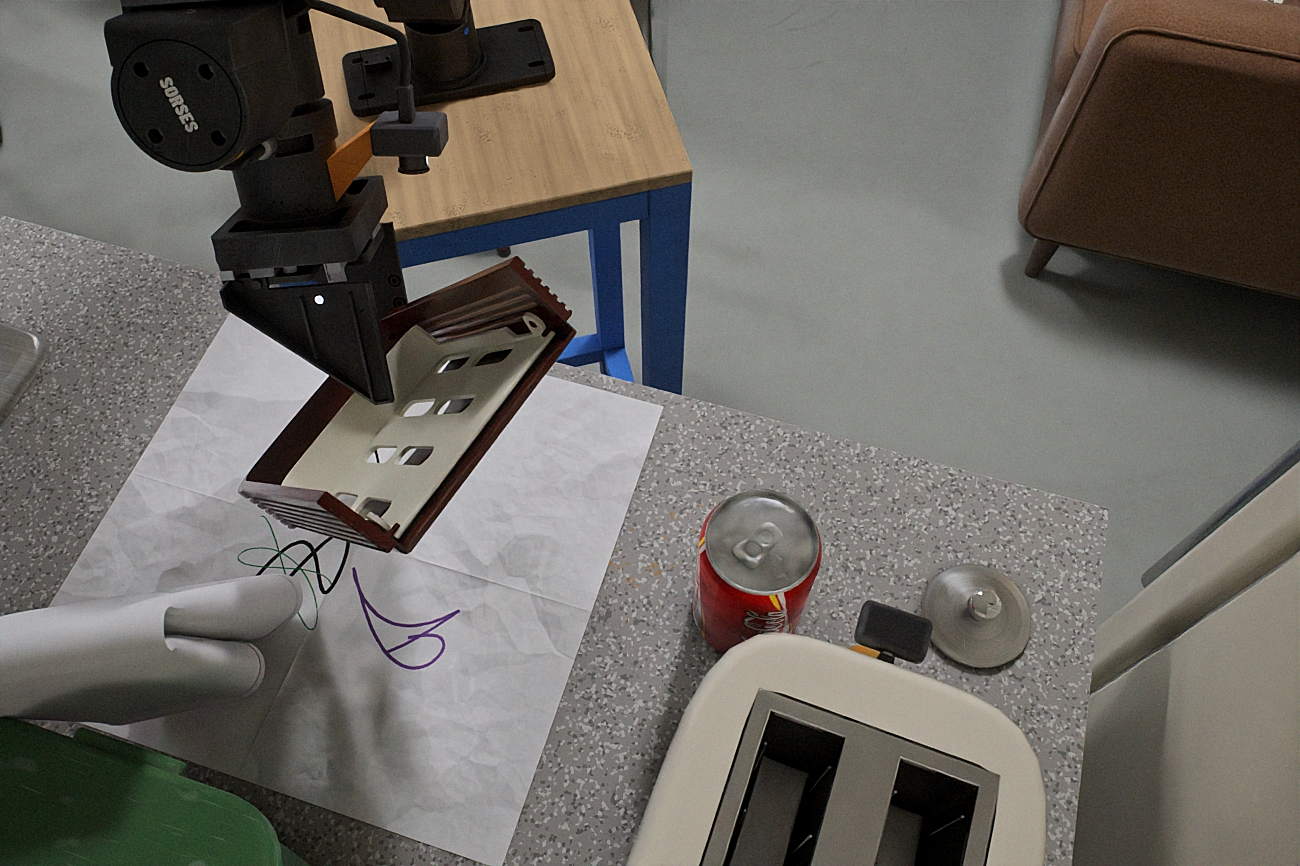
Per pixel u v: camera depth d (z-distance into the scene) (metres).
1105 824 0.716
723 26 2.238
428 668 0.635
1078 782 0.599
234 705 0.625
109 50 0.436
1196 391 1.780
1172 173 1.541
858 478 0.696
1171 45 1.379
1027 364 1.810
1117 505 1.677
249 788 0.602
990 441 1.736
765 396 1.783
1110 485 1.695
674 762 0.425
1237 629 0.600
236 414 0.724
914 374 1.802
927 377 1.799
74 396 0.733
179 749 0.612
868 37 2.216
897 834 0.474
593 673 0.633
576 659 0.637
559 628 0.646
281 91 0.478
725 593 0.543
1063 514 0.682
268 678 0.632
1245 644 0.585
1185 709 0.640
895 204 1.990
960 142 2.066
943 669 0.632
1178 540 1.646
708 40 2.217
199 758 0.610
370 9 0.988
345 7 0.990
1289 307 1.864
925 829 0.490
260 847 0.436
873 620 0.479
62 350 0.752
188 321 0.764
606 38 0.965
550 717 0.619
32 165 2.060
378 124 0.533
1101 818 0.726
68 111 2.132
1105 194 1.613
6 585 0.664
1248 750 0.550
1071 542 0.672
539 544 0.674
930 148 2.059
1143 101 1.455
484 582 0.661
